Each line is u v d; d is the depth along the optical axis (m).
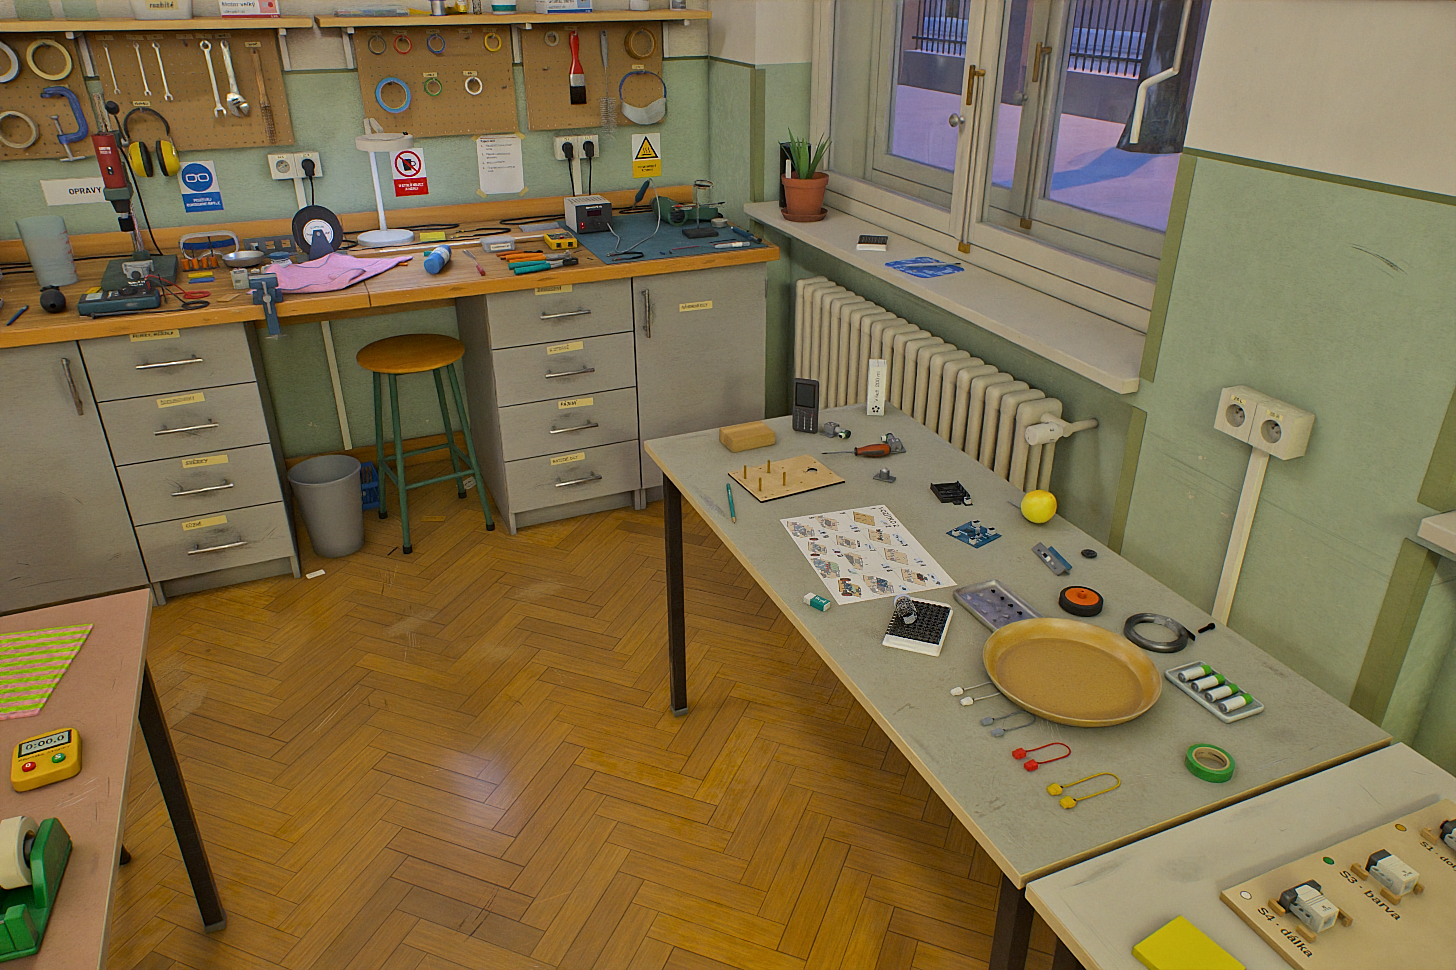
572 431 3.241
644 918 1.995
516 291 2.987
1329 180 1.581
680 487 2.064
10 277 2.895
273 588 3.053
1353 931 1.093
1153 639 1.578
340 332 3.522
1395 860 1.148
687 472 2.100
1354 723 1.406
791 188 3.190
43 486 2.708
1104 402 2.314
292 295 2.739
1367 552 1.635
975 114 2.645
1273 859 1.195
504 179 3.527
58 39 2.885
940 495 1.979
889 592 1.697
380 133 2.949
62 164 3.024
